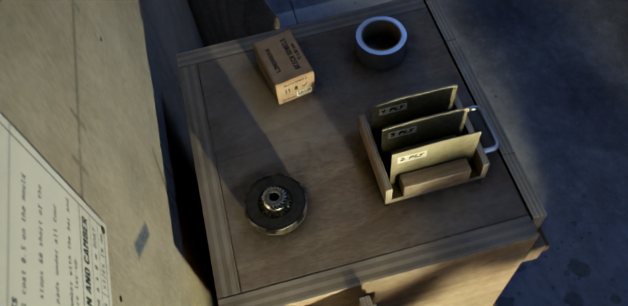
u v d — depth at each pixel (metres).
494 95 2.706
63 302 0.489
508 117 2.640
